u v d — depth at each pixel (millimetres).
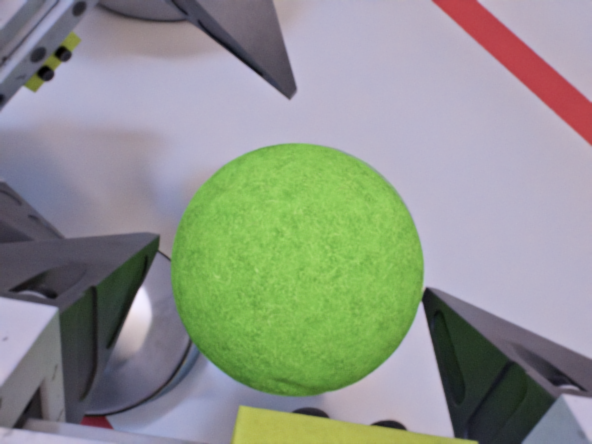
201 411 309
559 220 376
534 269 361
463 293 350
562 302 354
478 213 372
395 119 393
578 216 379
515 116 404
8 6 129
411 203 370
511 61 422
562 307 353
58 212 343
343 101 394
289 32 412
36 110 368
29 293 72
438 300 130
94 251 101
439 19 431
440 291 138
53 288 83
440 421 320
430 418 320
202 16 141
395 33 422
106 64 386
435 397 324
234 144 373
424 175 379
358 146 382
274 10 140
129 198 351
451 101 403
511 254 363
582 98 416
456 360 115
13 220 133
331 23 419
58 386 73
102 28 397
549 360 97
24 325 62
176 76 388
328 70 403
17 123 363
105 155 361
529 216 375
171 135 371
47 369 67
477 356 104
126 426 302
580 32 440
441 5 436
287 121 384
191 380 314
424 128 393
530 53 427
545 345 107
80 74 381
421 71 411
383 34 420
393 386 324
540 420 80
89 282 83
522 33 434
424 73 410
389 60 412
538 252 366
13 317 63
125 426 302
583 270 364
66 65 383
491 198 377
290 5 422
